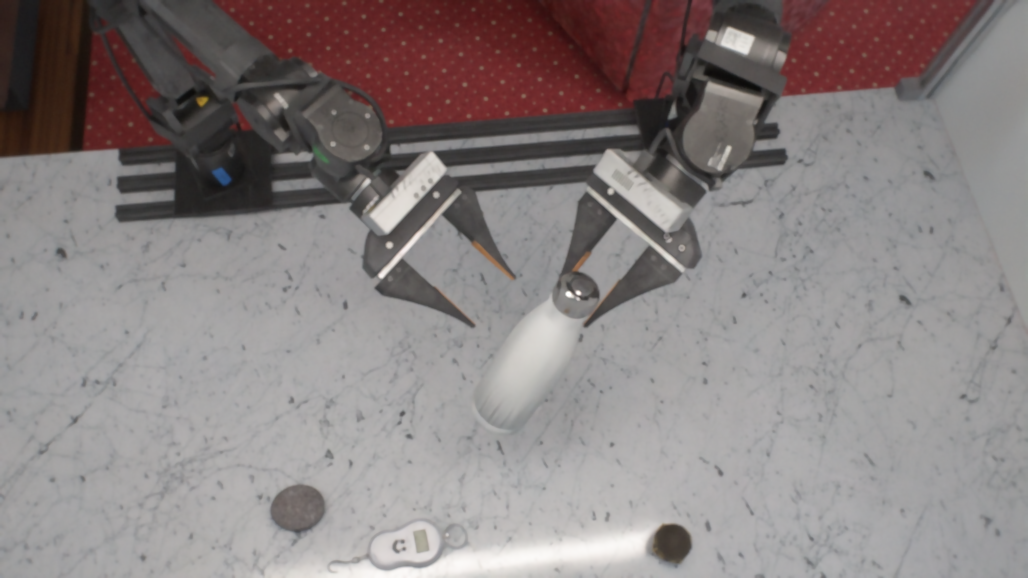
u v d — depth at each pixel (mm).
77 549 1067
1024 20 1191
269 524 1089
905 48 2443
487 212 1286
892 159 1357
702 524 1112
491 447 1141
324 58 2342
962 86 1334
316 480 1114
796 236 1293
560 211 1292
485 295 1231
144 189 1268
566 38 2406
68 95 2256
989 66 1269
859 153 1359
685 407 1176
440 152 1302
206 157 1177
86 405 1141
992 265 1287
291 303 1213
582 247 838
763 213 1306
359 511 1100
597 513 1112
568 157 1332
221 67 840
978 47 1289
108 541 1072
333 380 1169
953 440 1173
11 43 2178
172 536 1078
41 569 1056
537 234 1275
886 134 1376
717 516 1117
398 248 847
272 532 1085
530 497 1117
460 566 1078
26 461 1108
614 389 1182
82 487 1098
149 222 1255
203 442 1127
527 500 1115
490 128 1323
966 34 1267
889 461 1158
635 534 1104
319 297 1218
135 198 1270
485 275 1244
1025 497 1146
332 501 1104
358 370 1177
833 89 2374
